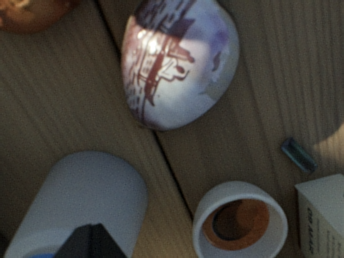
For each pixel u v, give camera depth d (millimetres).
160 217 215
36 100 160
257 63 176
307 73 186
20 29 128
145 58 131
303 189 218
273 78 183
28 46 148
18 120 163
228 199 167
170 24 124
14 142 168
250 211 199
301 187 221
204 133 191
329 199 201
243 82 180
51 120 167
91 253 56
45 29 133
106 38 154
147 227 217
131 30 133
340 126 211
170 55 128
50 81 157
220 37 132
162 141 188
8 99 157
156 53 129
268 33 169
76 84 161
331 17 173
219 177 210
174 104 143
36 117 164
